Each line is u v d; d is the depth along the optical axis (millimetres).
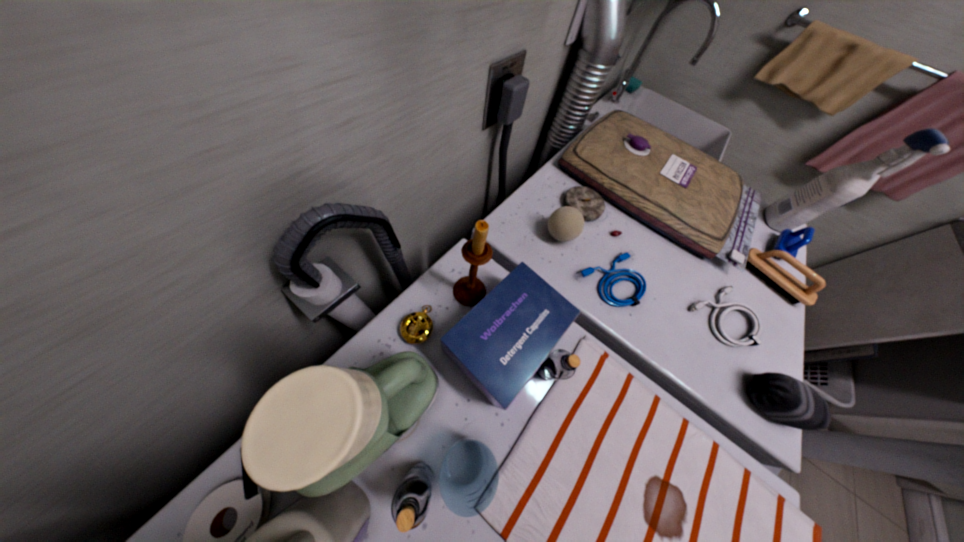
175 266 237
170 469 403
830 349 1058
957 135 818
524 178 970
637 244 529
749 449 394
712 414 394
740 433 381
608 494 311
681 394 411
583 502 304
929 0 745
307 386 130
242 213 255
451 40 325
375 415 151
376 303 622
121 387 266
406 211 481
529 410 346
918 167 898
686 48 1110
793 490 346
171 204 208
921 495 1229
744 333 460
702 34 1056
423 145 405
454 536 275
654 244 536
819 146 1060
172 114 179
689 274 510
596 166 558
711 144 1176
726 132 1118
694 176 589
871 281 1071
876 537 1168
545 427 336
